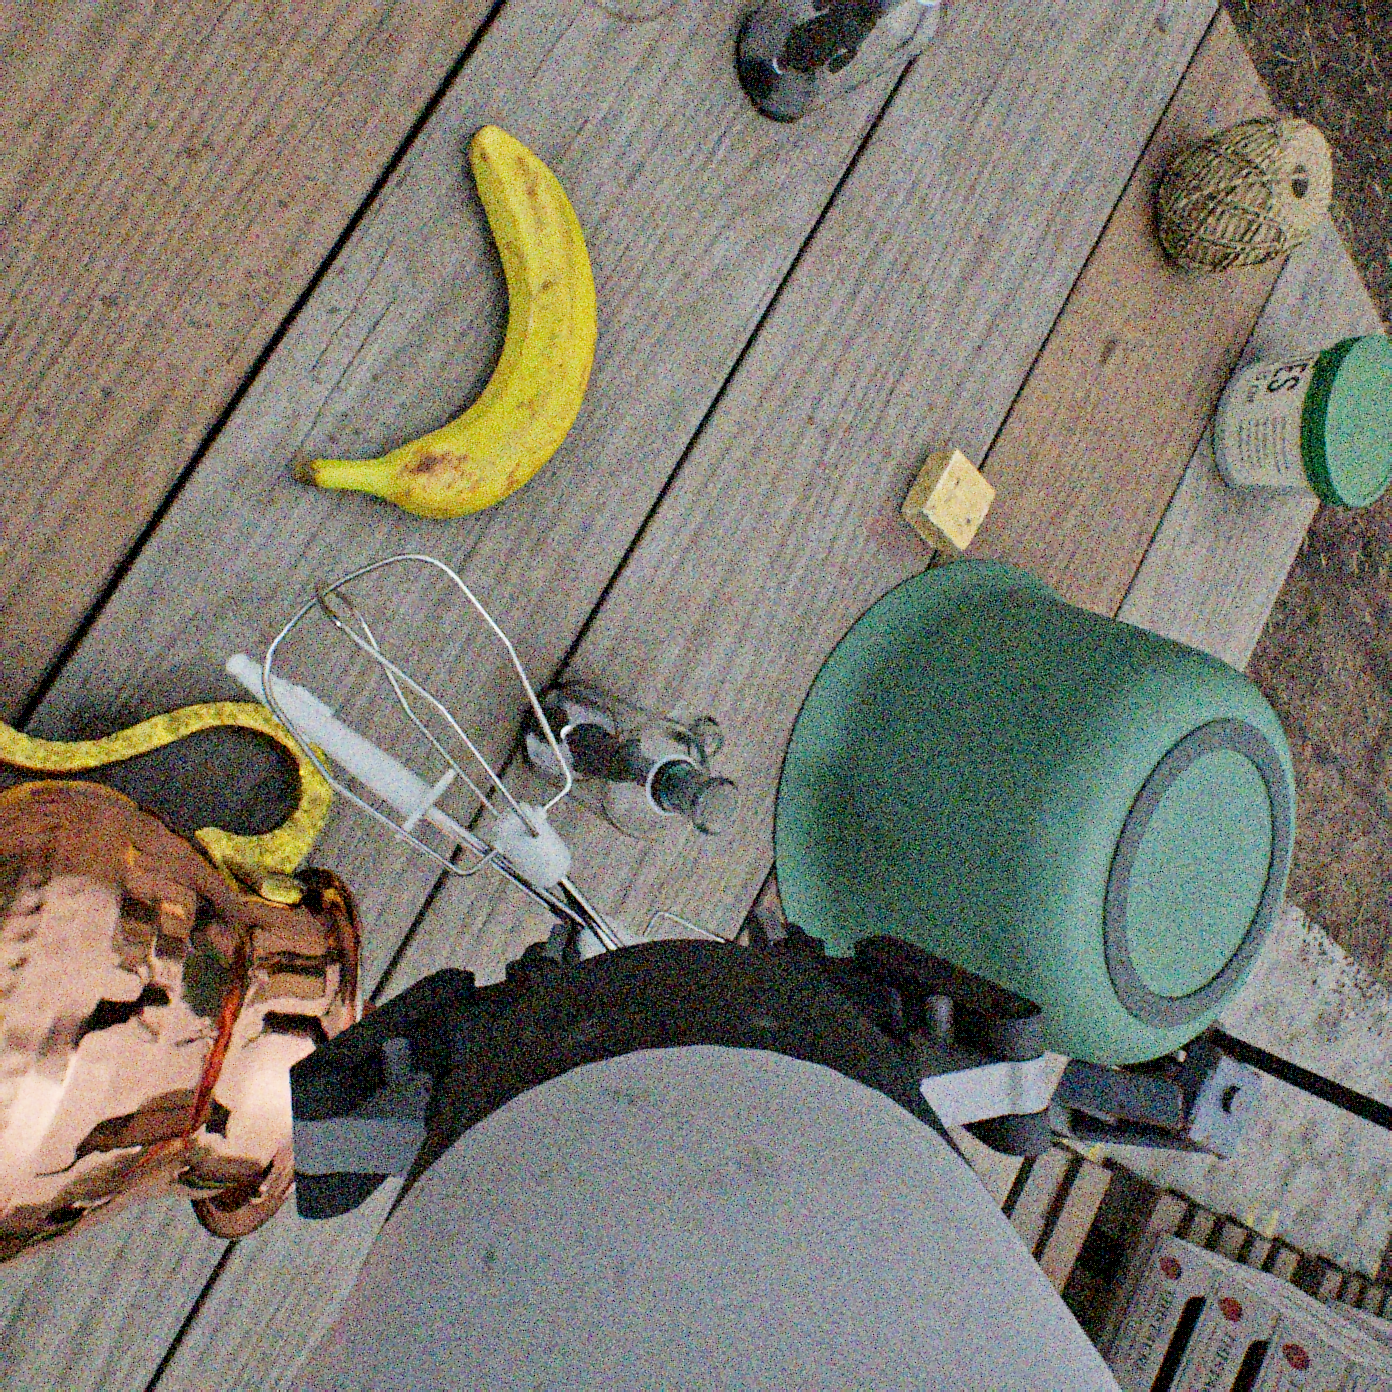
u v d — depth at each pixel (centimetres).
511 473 35.9
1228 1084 149.0
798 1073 9.4
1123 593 61.2
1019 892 39.9
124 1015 23.0
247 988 26.8
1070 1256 189.6
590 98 38.2
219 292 32.3
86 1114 22.3
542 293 35.5
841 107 44.5
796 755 48.0
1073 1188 186.6
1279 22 192.0
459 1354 6.1
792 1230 6.6
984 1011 17.2
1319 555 230.8
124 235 30.7
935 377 50.0
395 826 22.1
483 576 38.7
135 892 24.3
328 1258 39.3
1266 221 52.6
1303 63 198.3
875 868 45.2
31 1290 33.7
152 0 30.2
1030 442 54.6
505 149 34.7
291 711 23.9
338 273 34.2
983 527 53.6
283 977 27.9
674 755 33.9
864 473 48.4
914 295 48.5
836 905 48.0
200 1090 25.1
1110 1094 150.1
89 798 26.1
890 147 46.3
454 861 40.0
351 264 34.4
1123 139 55.0
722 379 43.3
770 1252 6.4
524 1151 8.2
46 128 29.3
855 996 21.4
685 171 40.8
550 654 40.7
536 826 23.0
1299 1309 206.1
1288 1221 274.4
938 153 48.0
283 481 34.2
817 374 46.0
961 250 49.7
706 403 43.0
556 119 37.6
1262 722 44.3
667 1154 7.5
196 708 32.2
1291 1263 245.2
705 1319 5.8
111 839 25.0
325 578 35.5
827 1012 12.0
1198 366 61.9
